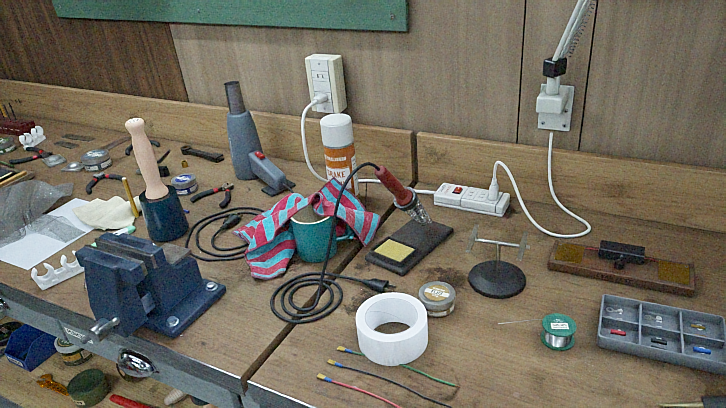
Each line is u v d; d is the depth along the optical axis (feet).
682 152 3.252
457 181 4.005
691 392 2.371
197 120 4.995
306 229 3.262
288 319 2.953
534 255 3.276
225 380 2.725
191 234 3.810
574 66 3.300
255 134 4.323
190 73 4.841
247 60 4.465
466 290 3.058
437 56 3.678
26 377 5.859
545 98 3.220
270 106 4.591
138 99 5.239
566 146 3.564
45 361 6.039
